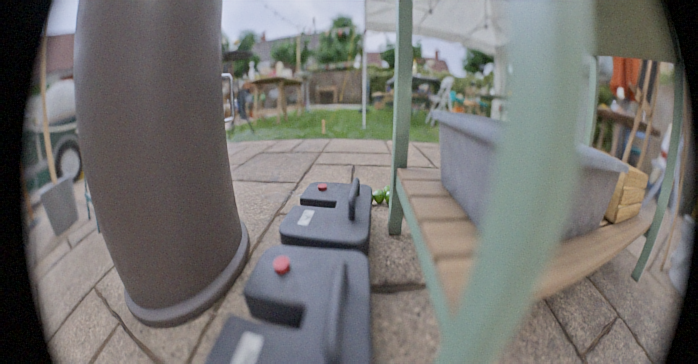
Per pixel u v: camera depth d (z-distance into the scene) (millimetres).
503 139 104
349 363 218
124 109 162
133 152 190
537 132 73
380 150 1664
